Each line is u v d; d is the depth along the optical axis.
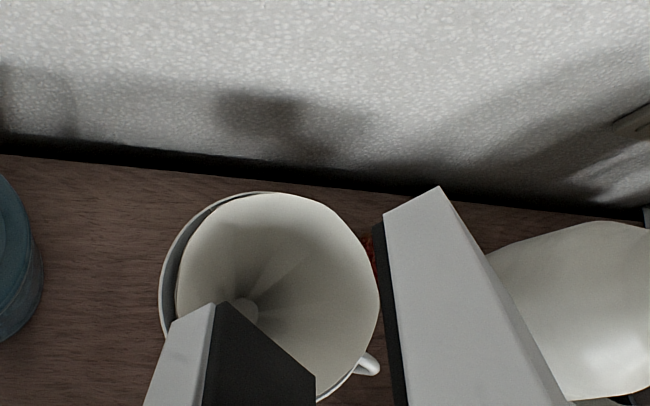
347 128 0.448
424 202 0.059
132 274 0.431
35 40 0.314
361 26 0.319
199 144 0.467
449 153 0.502
